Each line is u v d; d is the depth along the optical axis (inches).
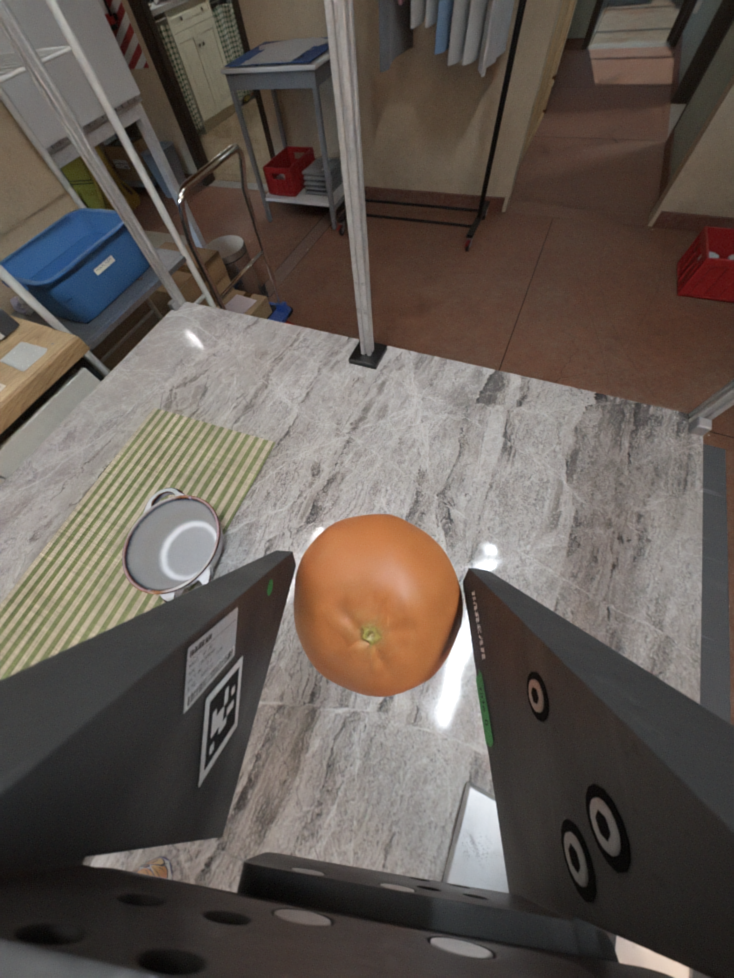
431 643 3.81
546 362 63.99
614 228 81.08
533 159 101.82
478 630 3.86
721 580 15.66
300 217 101.61
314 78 69.48
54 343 28.28
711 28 95.18
